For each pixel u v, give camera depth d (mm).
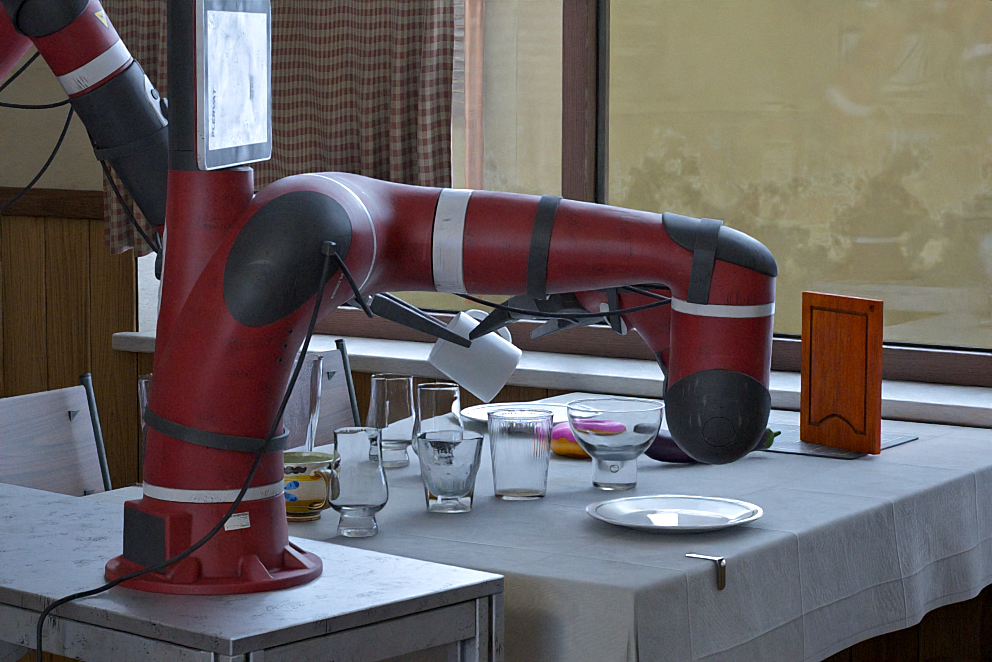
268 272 2362
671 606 2594
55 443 3527
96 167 4548
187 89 2392
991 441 3490
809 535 2854
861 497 3051
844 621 2936
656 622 2569
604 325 4209
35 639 2388
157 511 2414
